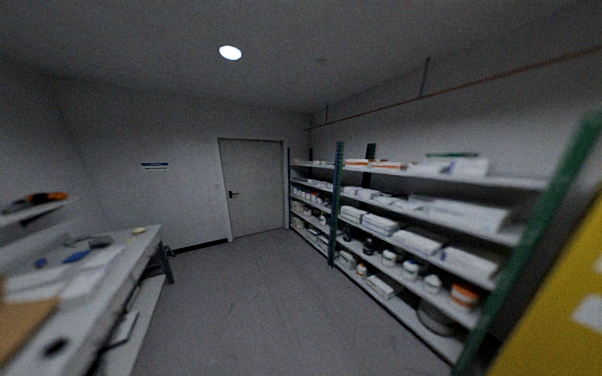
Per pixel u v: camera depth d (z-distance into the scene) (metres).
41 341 0.559
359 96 1.748
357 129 1.836
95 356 0.965
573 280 0.559
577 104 0.744
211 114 1.945
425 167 0.947
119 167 1.692
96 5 0.717
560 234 0.831
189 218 2.149
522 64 0.853
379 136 1.616
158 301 1.475
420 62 1.158
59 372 0.484
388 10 0.745
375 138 1.658
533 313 0.645
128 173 1.738
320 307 1.413
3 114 1.000
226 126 2.056
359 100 1.756
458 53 1.051
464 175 0.809
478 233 0.774
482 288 1.094
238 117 2.092
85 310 0.672
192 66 1.203
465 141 1.085
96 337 0.648
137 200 1.838
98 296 0.739
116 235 1.314
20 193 1.016
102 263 0.877
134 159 1.730
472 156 0.946
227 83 1.484
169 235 2.092
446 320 1.044
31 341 0.559
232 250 2.276
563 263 0.571
